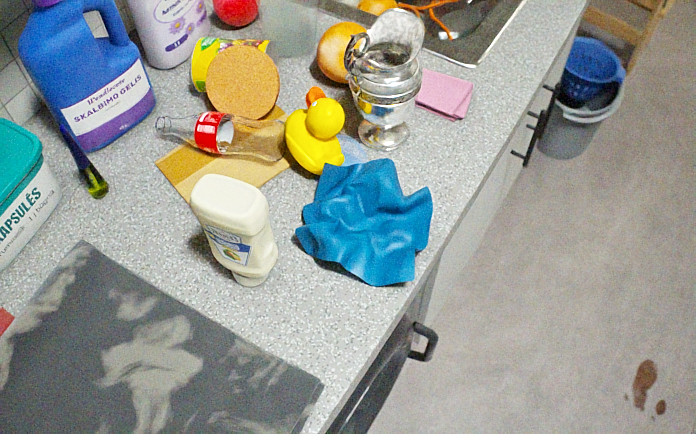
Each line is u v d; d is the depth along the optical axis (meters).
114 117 0.694
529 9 0.863
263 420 0.515
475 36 0.819
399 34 0.612
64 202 0.671
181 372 0.544
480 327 1.524
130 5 0.702
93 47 0.605
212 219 0.491
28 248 0.634
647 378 1.415
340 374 0.547
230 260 0.558
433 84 0.749
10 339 0.548
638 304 1.541
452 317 1.544
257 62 0.686
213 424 0.515
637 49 1.958
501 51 0.803
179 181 0.678
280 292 0.598
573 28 0.866
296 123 0.652
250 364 0.548
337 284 0.601
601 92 1.839
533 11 0.860
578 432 1.349
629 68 2.042
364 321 0.577
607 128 1.920
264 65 0.686
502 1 0.871
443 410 1.401
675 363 1.433
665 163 1.829
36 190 0.618
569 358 1.463
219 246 0.544
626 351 1.464
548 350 1.479
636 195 1.755
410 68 0.606
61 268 0.598
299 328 0.575
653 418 1.353
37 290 0.588
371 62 0.583
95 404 0.524
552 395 1.408
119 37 0.658
